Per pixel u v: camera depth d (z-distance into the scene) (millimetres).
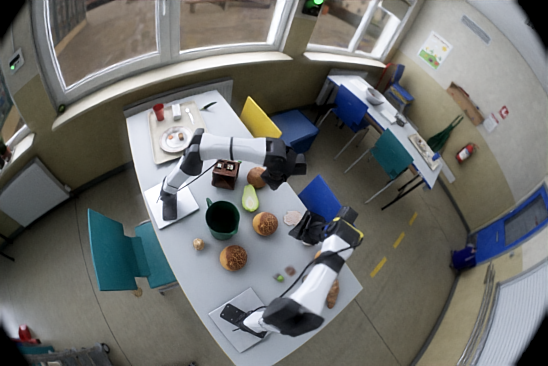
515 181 1221
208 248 762
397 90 2479
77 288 870
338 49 1977
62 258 925
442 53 1740
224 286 696
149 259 889
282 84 1968
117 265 650
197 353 968
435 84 2147
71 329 612
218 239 788
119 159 1435
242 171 995
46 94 506
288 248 842
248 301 675
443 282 1683
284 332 349
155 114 986
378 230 1882
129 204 1423
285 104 2313
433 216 2238
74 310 742
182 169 534
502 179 1493
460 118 1988
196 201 855
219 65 1221
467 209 2288
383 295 1500
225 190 919
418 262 1774
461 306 1190
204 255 742
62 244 986
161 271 877
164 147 935
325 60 1757
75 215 1176
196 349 985
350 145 2477
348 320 1328
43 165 754
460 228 2311
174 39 986
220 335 582
